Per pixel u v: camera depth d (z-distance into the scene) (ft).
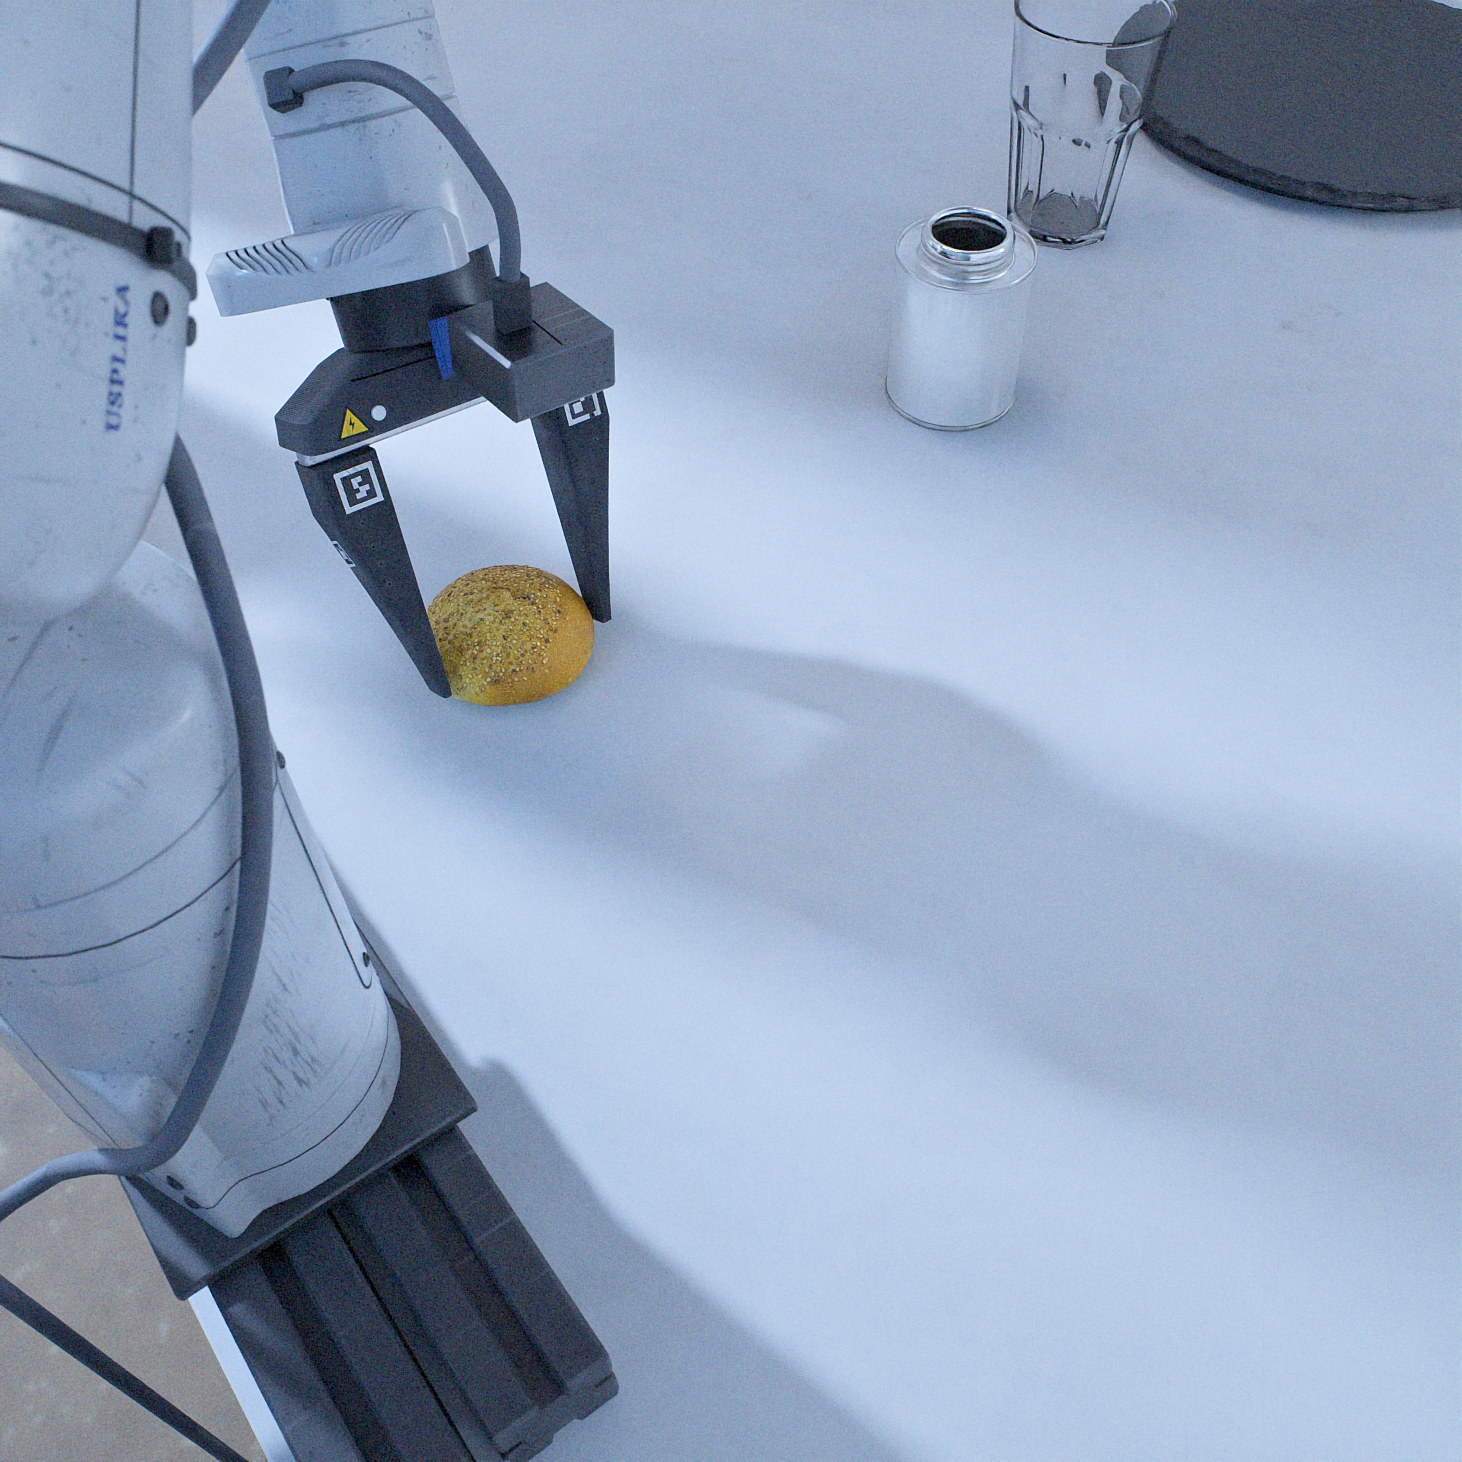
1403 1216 1.520
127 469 0.766
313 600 2.142
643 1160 1.582
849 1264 1.504
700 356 2.498
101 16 0.696
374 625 2.106
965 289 2.142
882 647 2.056
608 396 2.433
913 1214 1.536
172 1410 1.876
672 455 2.332
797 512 2.240
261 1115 1.272
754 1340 1.457
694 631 2.084
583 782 1.915
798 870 1.819
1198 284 2.607
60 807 0.913
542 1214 1.545
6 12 0.643
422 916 1.788
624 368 2.481
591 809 1.886
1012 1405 1.411
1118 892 1.787
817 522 2.224
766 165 2.899
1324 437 2.329
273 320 2.598
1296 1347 1.438
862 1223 1.531
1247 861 1.812
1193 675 2.010
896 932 1.759
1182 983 1.705
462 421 2.400
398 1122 1.455
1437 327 2.514
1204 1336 1.448
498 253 2.717
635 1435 1.402
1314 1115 1.595
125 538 0.788
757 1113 1.614
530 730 1.973
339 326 1.740
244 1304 1.360
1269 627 2.065
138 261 0.748
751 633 2.079
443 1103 1.467
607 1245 1.522
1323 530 2.191
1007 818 1.863
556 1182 1.568
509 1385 1.310
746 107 3.052
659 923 1.774
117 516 0.769
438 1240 1.420
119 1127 1.224
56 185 0.679
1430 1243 1.500
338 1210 1.552
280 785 1.128
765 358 2.490
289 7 1.514
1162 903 1.776
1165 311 2.556
